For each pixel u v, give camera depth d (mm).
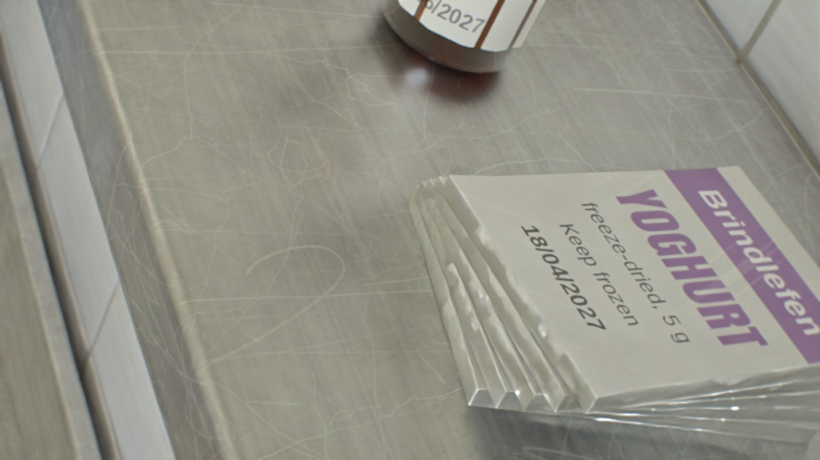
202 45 402
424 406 342
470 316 353
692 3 516
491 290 348
